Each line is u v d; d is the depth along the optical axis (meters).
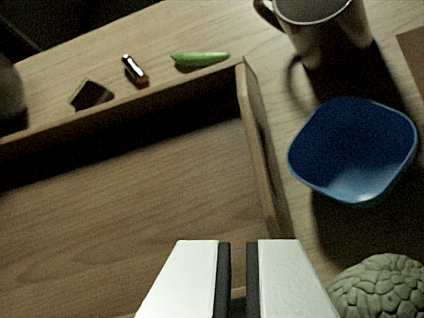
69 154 0.707
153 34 0.752
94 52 0.777
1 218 0.703
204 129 0.651
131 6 1.197
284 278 0.091
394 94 0.596
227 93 0.661
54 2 1.162
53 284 0.638
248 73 0.623
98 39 0.784
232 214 0.596
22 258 0.668
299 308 0.084
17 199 0.707
